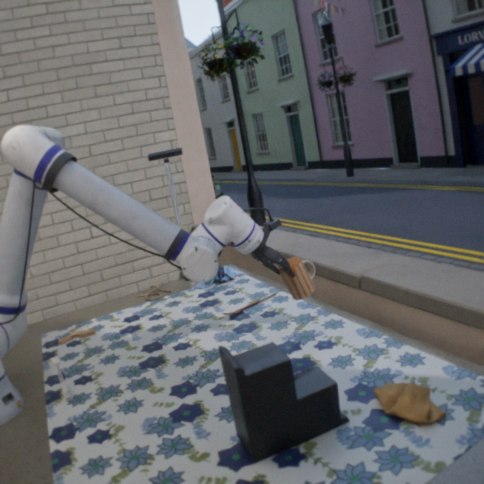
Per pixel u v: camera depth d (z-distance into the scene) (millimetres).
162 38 2899
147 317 1785
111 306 2008
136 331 1656
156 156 2091
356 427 890
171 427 1014
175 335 1558
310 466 802
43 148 1067
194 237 1180
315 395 865
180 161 3063
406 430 841
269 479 788
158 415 1074
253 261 2376
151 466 880
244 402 808
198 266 1131
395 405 891
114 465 897
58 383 1323
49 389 1290
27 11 2494
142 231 1128
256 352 877
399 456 772
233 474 820
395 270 1495
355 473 757
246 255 2442
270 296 1754
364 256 1718
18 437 1042
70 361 1476
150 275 3056
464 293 1190
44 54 2581
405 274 1438
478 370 978
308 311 1553
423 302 1261
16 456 959
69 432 1044
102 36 2729
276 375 824
